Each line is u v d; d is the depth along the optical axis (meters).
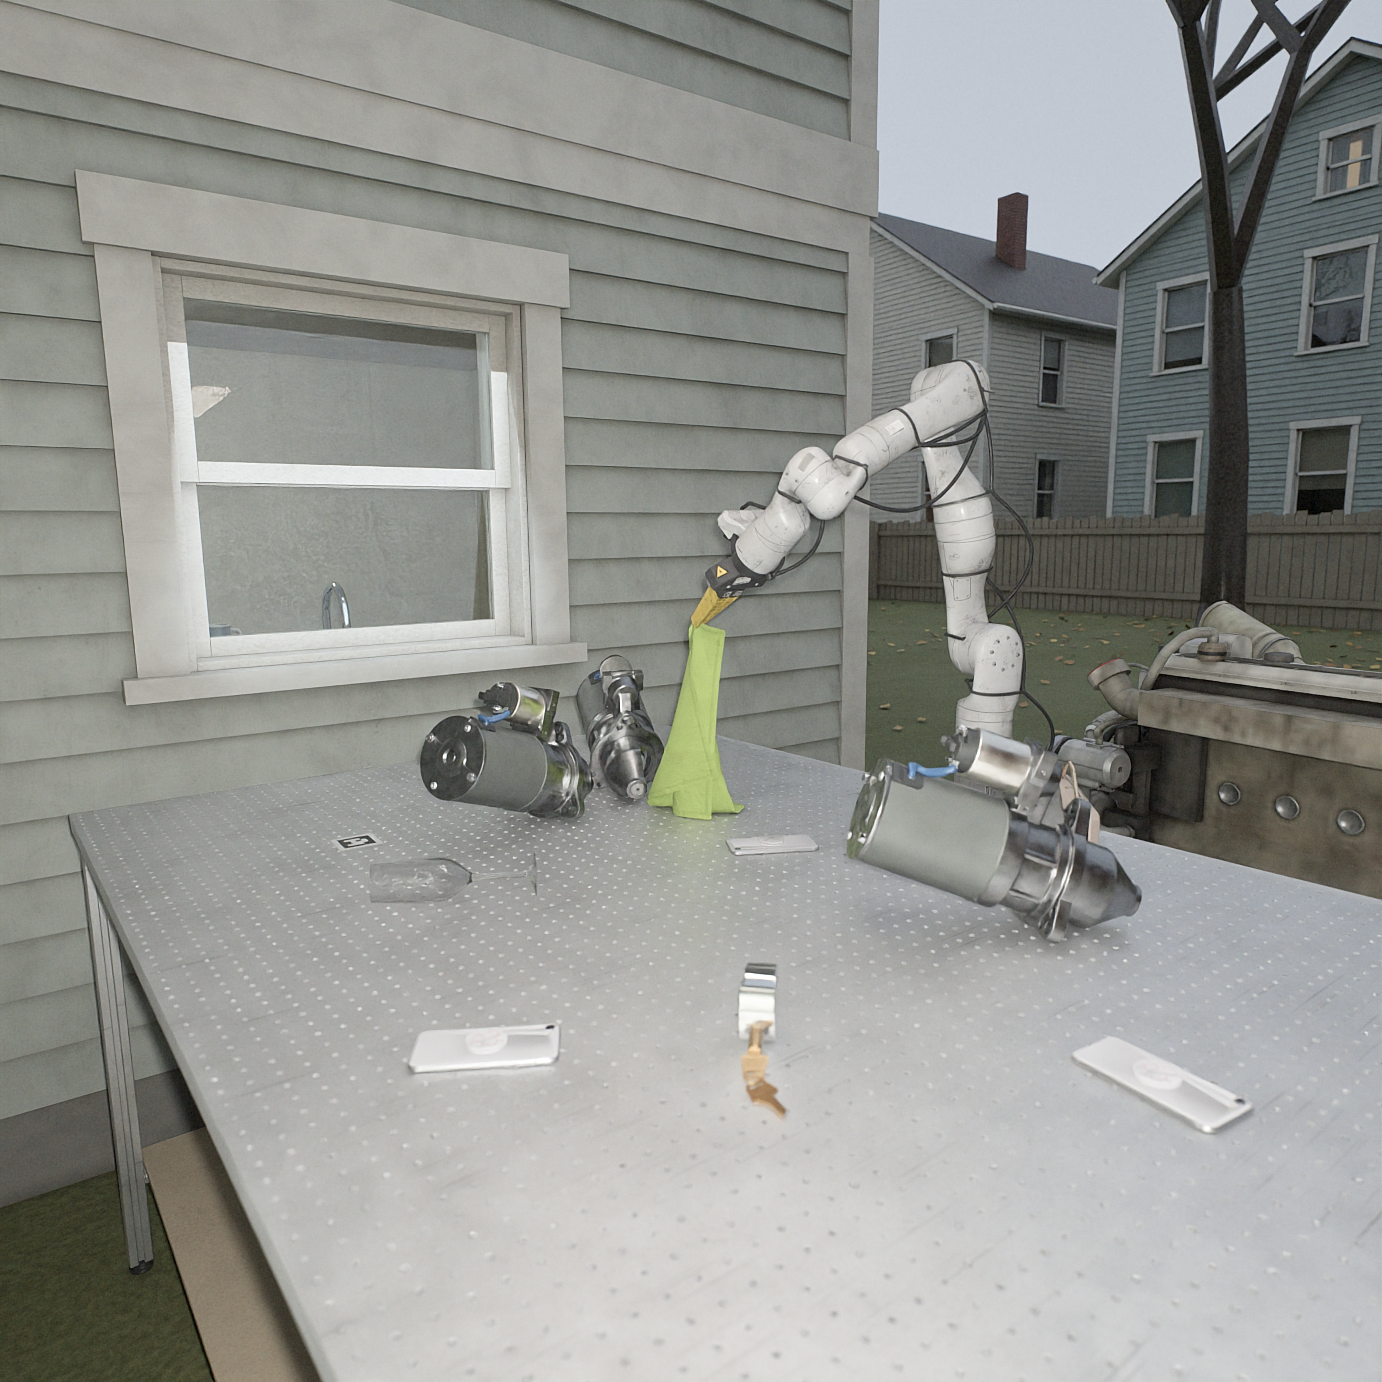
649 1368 0.571
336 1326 0.604
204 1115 0.867
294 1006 1.022
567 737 1.676
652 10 2.580
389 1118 0.819
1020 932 1.183
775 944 1.156
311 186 2.158
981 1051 0.914
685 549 2.851
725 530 1.539
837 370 3.115
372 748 2.390
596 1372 0.569
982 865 1.129
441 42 2.261
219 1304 1.488
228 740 2.204
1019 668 1.601
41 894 2.028
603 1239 0.676
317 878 1.398
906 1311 0.611
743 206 2.814
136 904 1.306
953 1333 0.594
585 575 2.678
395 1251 0.667
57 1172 2.107
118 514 2.027
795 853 1.483
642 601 2.803
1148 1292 0.624
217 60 2.014
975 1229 0.682
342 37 2.138
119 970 1.776
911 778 1.148
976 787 1.618
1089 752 2.641
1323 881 2.330
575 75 2.460
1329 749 2.147
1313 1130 0.789
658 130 2.615
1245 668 2.454
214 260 2.049
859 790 1.839
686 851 1.498
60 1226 1.995
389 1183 0.737
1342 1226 0.680
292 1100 0.847
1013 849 1.128
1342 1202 0.704
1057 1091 0.848
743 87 2.776
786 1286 0.632
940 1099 0.838
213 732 2.172
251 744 2.232
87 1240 1.954
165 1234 1.968
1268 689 2.389
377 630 2.463
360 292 2.255
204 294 2.114
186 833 1.619
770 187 2.851
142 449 2.015
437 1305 0.620
